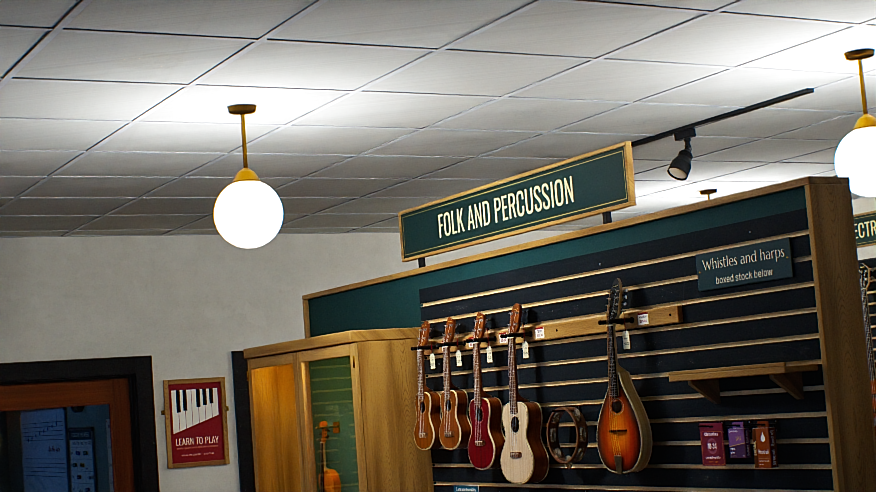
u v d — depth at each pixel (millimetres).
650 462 5012
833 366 4281
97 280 8873
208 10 4122
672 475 4909
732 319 4655
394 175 7414
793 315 4394
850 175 5192
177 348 9065
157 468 8887
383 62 4923
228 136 6031
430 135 6365
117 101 5208
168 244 9118
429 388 6209
